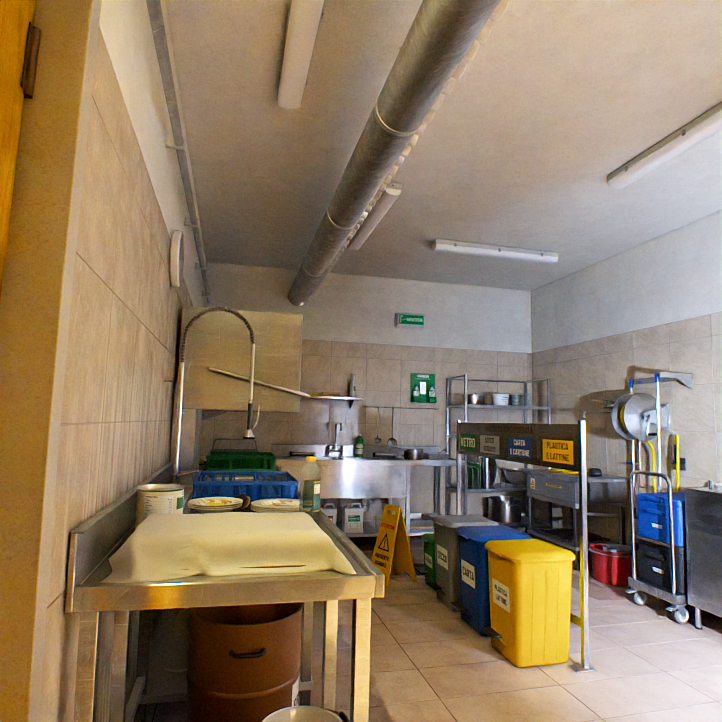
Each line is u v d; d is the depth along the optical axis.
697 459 4.082
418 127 2.311
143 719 1.969
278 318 3.296
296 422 5.723
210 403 3.145
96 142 1.229
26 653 0.934
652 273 4.646
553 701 2.379
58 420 1.030
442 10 1.633
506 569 2.826
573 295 5.747
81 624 1.161
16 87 0.985
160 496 1.776
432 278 6.144
